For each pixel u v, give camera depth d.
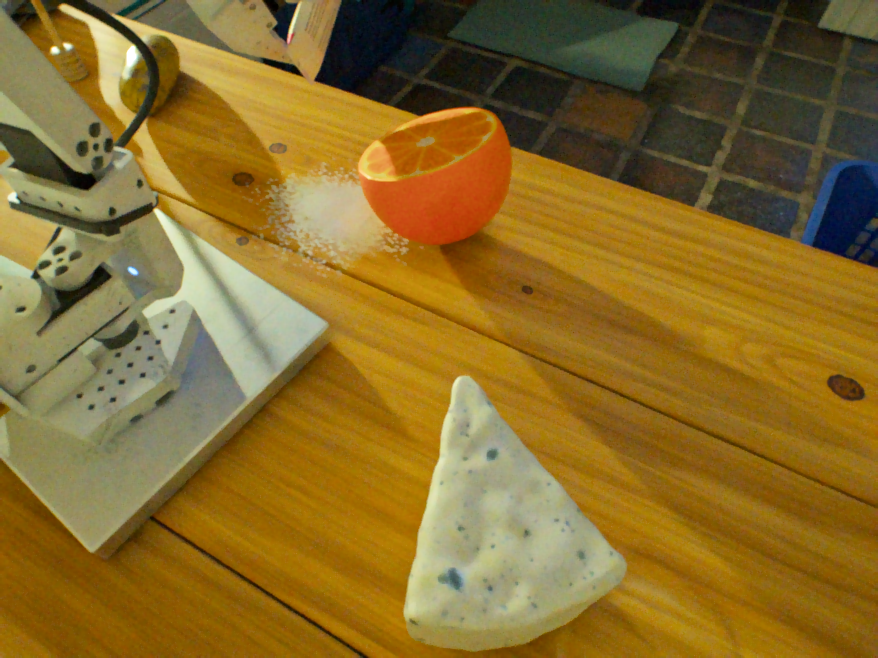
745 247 0.406
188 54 0.552
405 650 0.265
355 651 0.268
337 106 0.503
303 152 0.468
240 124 0.490
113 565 0.287
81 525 0.281
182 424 0.311
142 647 0.267
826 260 0.398
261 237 0.413
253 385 0.325
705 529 0.295
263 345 0.340
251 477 0.313
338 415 0.333
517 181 0.446
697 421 0.330
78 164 0.242
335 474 0.313
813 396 0.338
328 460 0.318
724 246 0.406
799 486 0.308
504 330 0.367
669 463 0.315
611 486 0.308
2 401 0.266
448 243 0.382
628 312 0.374
